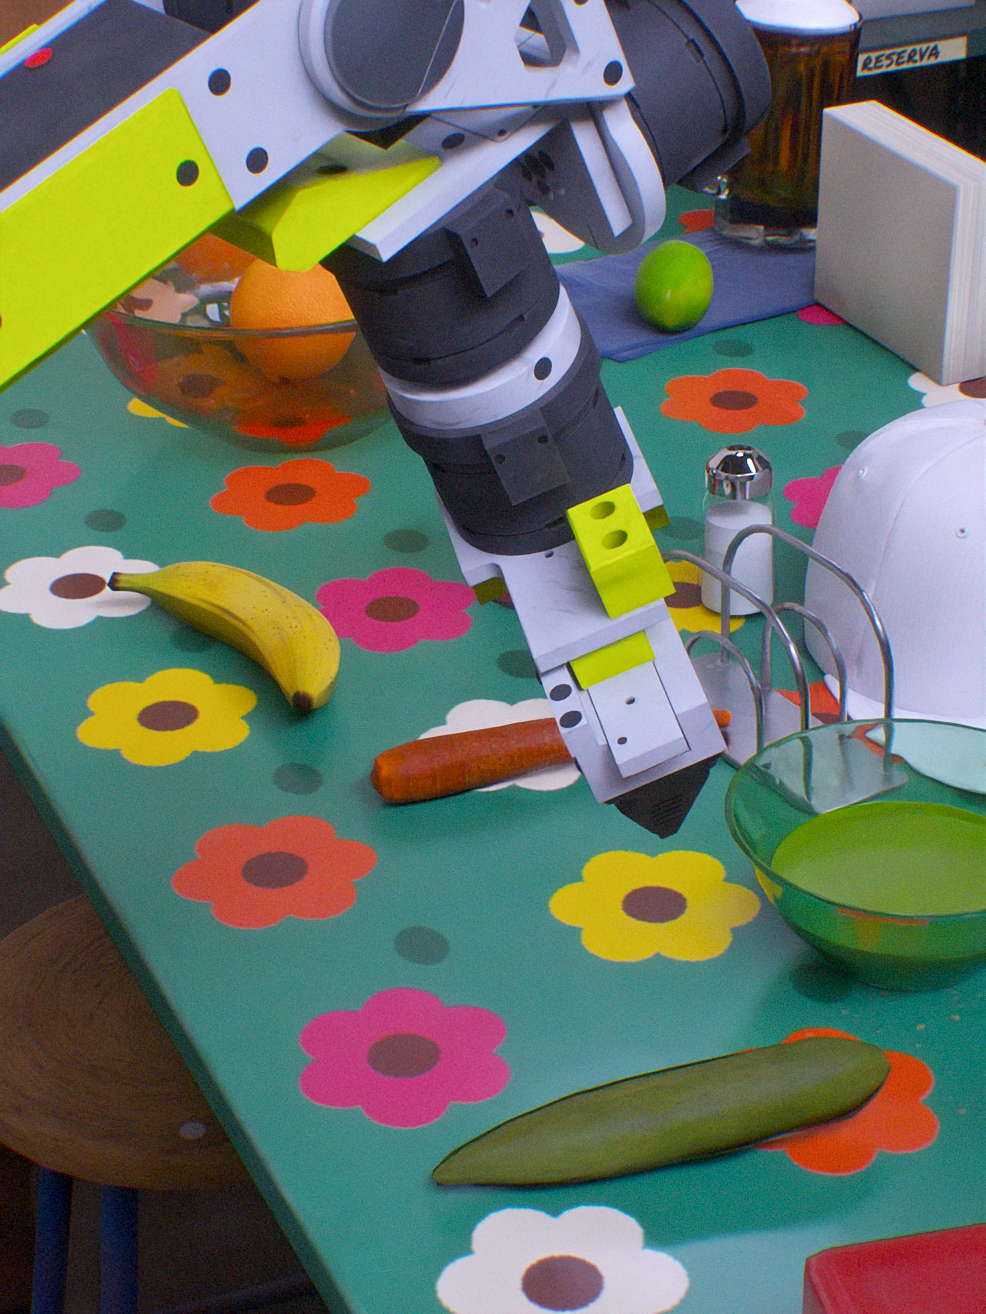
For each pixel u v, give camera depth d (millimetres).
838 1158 1110
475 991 1210
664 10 819
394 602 1510
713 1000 1200
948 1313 934
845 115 1767
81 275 710
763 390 1729
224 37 717
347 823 1326
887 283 1754
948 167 1690
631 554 815
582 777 1355
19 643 1483
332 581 1532
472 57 754
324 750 1382
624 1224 1080
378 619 1494
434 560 1550
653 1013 1193
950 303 1699
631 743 820
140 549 1571
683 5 819
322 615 1445
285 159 739
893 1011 1190
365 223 780
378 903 1269
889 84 3586
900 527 1369
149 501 1621
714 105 825
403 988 1213
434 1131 1131
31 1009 1702
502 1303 1044
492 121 794
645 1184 1099
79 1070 1650
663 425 1690
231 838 1317
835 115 1767
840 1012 1190
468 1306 1043
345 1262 1066
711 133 831
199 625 1477
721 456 1451
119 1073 1646
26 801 2779
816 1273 950
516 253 789
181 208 720
